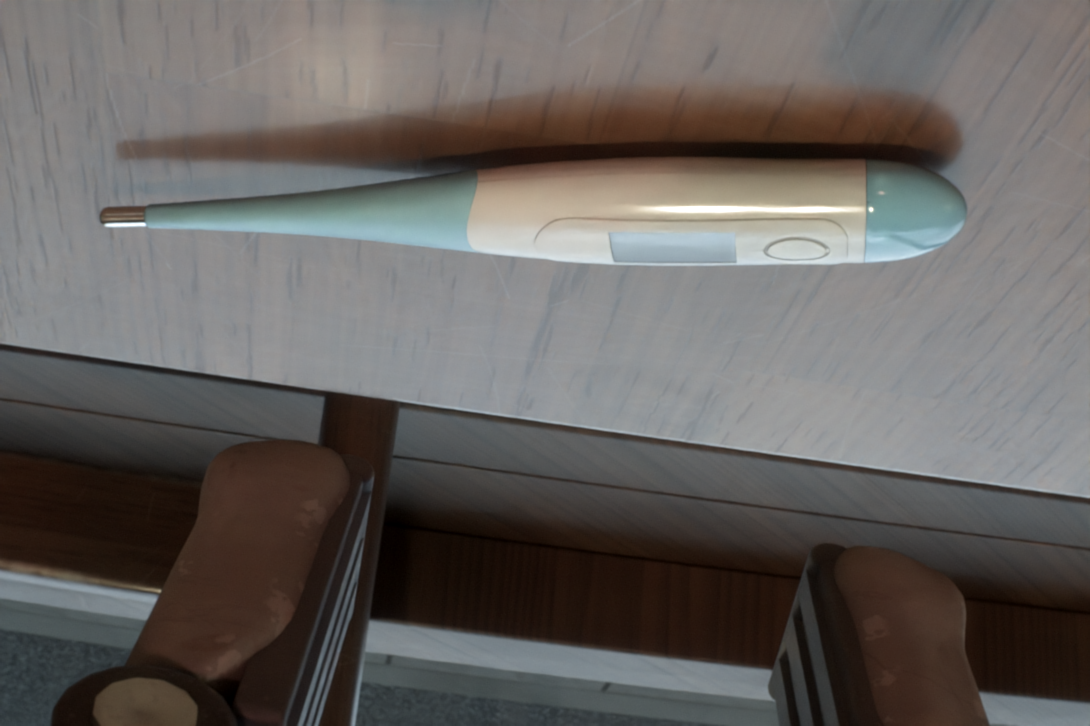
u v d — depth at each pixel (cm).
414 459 81.1
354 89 21.0
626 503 83.6
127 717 10.0
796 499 81.5
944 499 80.2
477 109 21.2
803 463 77.9
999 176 21.5
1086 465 29.3
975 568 88.1
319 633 11.8
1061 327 24.9
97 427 80.7
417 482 83.4
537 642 87.3
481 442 78.4
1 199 24.1
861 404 27.8
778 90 20.3
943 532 83.9
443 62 20.4
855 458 29.8
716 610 89.4
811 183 20.9
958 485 78.7
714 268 24.3
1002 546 85.0
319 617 11.8
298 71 20.8
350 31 20.0
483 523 87.6
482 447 78.9
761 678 89.9
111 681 10.4
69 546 62.8
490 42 20.0
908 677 12.2
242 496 12.8
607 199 21.3
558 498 83.8
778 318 25.4
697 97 20.6
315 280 25.6
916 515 82.2
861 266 23.9
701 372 27.3
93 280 26.1
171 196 23.7
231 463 13.1
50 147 22.7
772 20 19.1
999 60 19.4
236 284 25.9
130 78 21.1
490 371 27.8
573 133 21.5
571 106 21.0
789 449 29.6
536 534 88.4
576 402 28.6
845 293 24.6
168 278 25.9
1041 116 20.3
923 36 19.1
